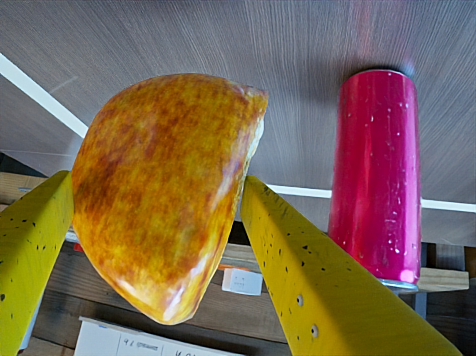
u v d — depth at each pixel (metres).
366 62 0.201
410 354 0.055
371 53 0.193
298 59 0.211
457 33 0.166
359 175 0.180
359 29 0.178
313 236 0.091
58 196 0.099
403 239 0.163
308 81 0.231
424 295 1.155
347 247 0.169
